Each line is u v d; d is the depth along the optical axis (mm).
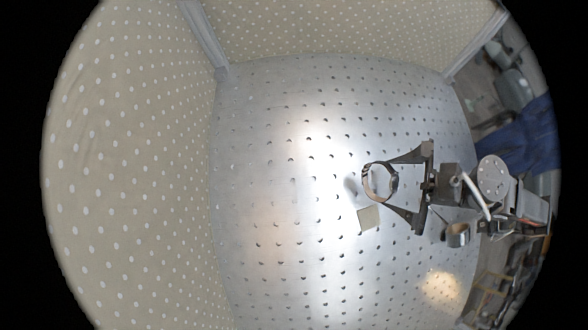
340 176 391
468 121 1233
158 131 208
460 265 326
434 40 313
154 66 167
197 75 324
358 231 367
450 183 128
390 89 441
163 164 222
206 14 237
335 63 456
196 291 224
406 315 304
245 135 411
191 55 278
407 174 391
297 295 336
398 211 237
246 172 393
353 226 369
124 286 71
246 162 398
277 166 396
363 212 371
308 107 424
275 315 322
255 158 400
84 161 57
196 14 204
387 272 343
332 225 370
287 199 382
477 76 1462
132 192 143
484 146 596
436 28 256
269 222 372
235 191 385
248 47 404
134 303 71
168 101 228
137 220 142
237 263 351
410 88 445
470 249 334
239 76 448
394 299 323
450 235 307
